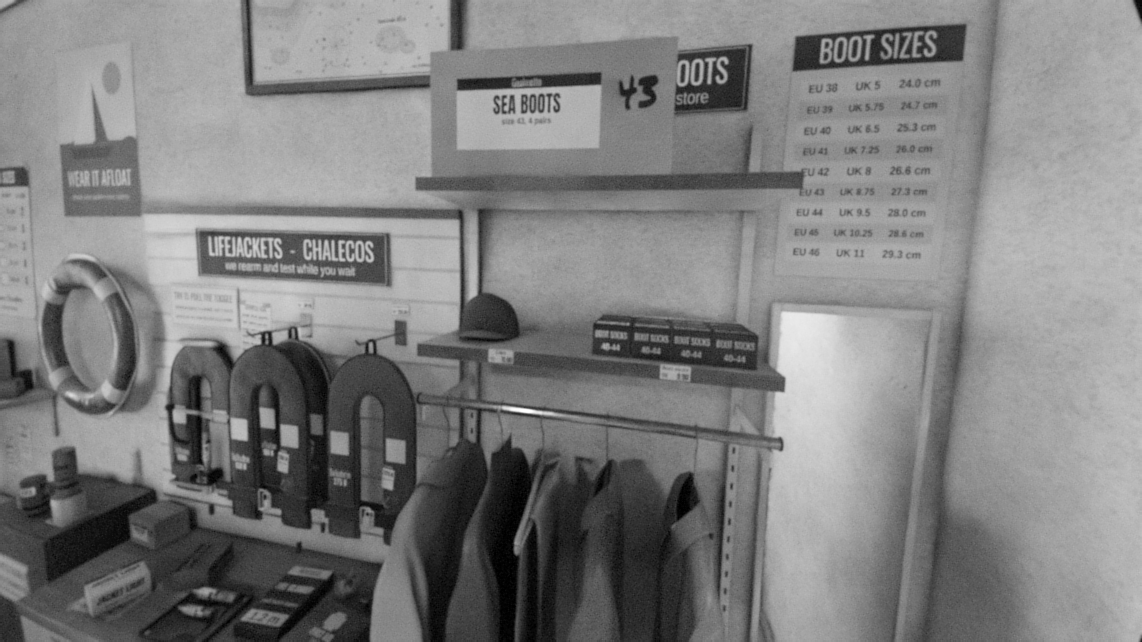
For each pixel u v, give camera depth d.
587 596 0.784
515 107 0.957
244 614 1.288
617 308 1.297
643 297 1.275
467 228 1.388
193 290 1.633
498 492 0.993
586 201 1.086
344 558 1.592
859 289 1.142
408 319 1.438
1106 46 0.739
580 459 1.374
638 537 1.353
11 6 1.780
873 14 1.076
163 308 1.684
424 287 1.412
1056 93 0.856
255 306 1.578
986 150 1.042
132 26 1.625
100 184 1.736
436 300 1.407
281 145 1.521
